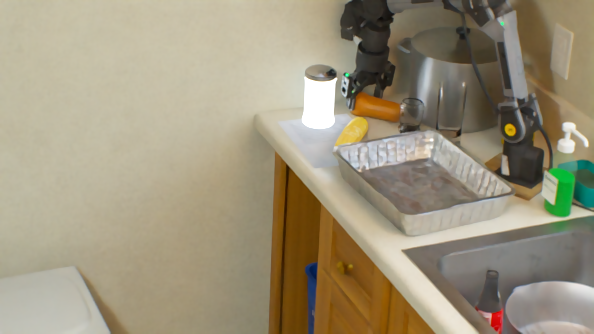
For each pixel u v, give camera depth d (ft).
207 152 10.693
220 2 10.172
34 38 9.713
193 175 10.733
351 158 9.804
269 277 11.465
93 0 9.765
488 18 9.433
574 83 10.251
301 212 11.222
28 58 9.761
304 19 10.520
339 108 10.859
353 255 9.641
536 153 9.665
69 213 10.441
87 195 10.435
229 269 11.265
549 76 10.558
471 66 10.257
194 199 10.834
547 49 10.531
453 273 8.929
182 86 10.352
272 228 11.236
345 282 9.770
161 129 10.441
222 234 11.086
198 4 10.107
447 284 8.525
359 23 10.292
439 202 9.494
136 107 10.274
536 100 9.717
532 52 10.738
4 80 9.761
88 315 9.812
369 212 9.339
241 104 10.626
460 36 10.532
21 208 10.259
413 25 10.941
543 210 9.478
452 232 9.142
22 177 10.150
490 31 9.500
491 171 9.507
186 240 10.972
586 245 9.239
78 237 10.564
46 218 10.380
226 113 10.608
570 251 9.260
